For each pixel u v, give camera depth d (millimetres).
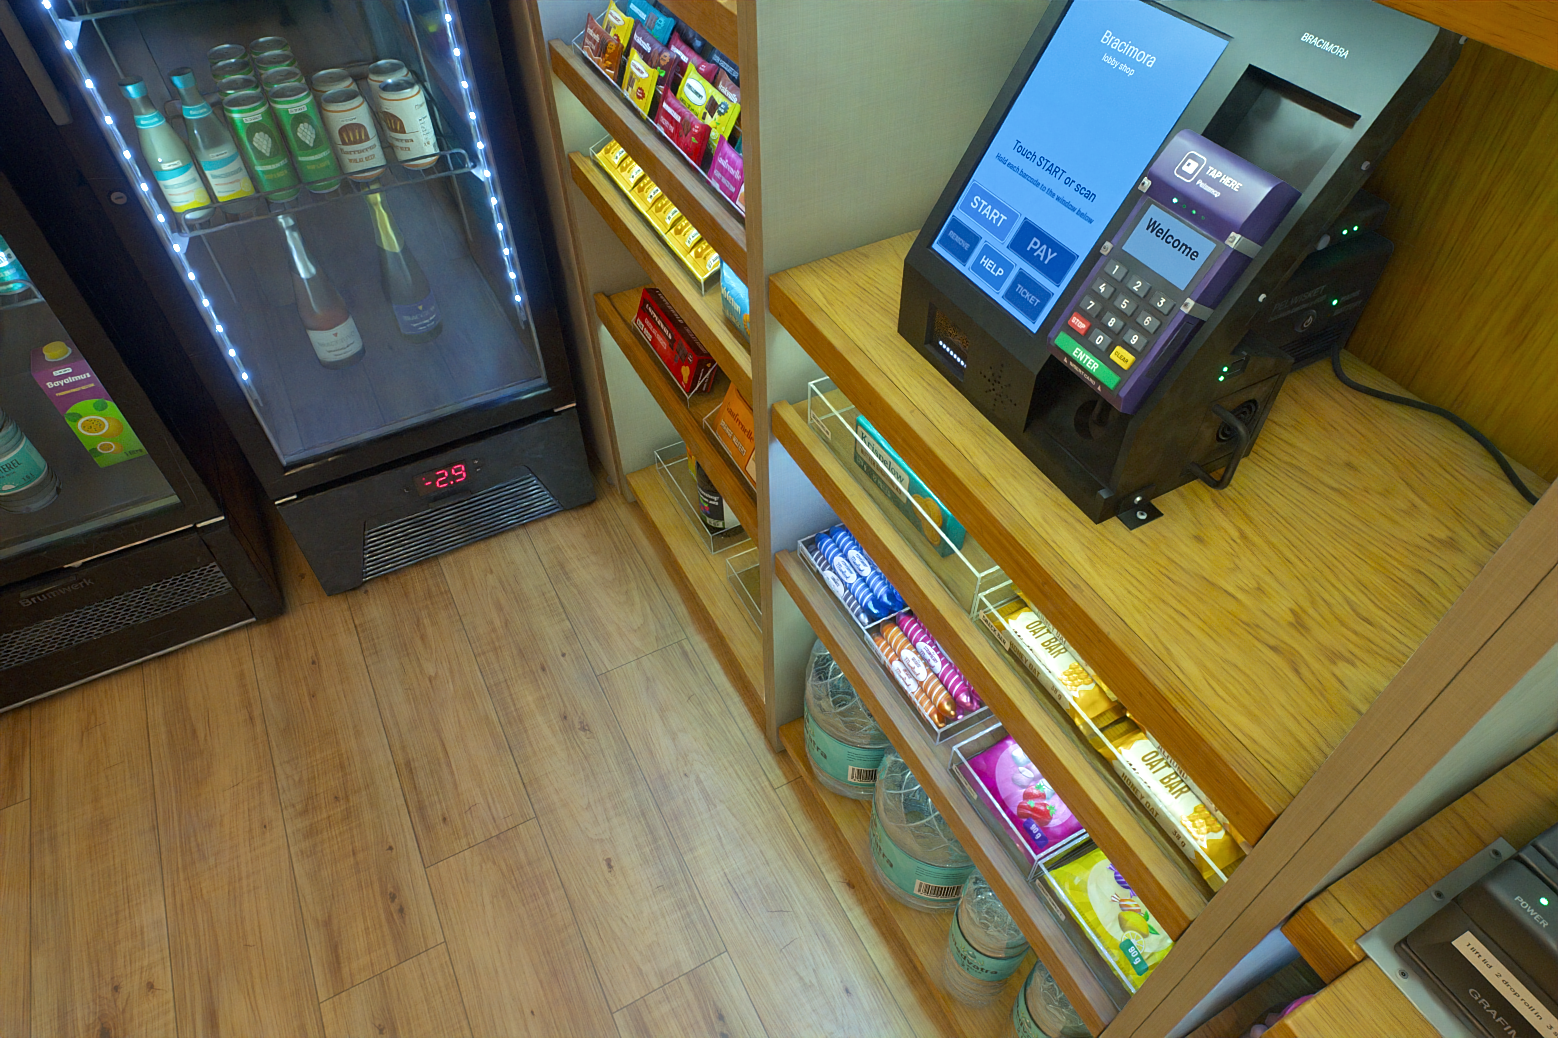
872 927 1428
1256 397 698
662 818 1546
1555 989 451
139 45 1571
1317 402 800
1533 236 685
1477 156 699
